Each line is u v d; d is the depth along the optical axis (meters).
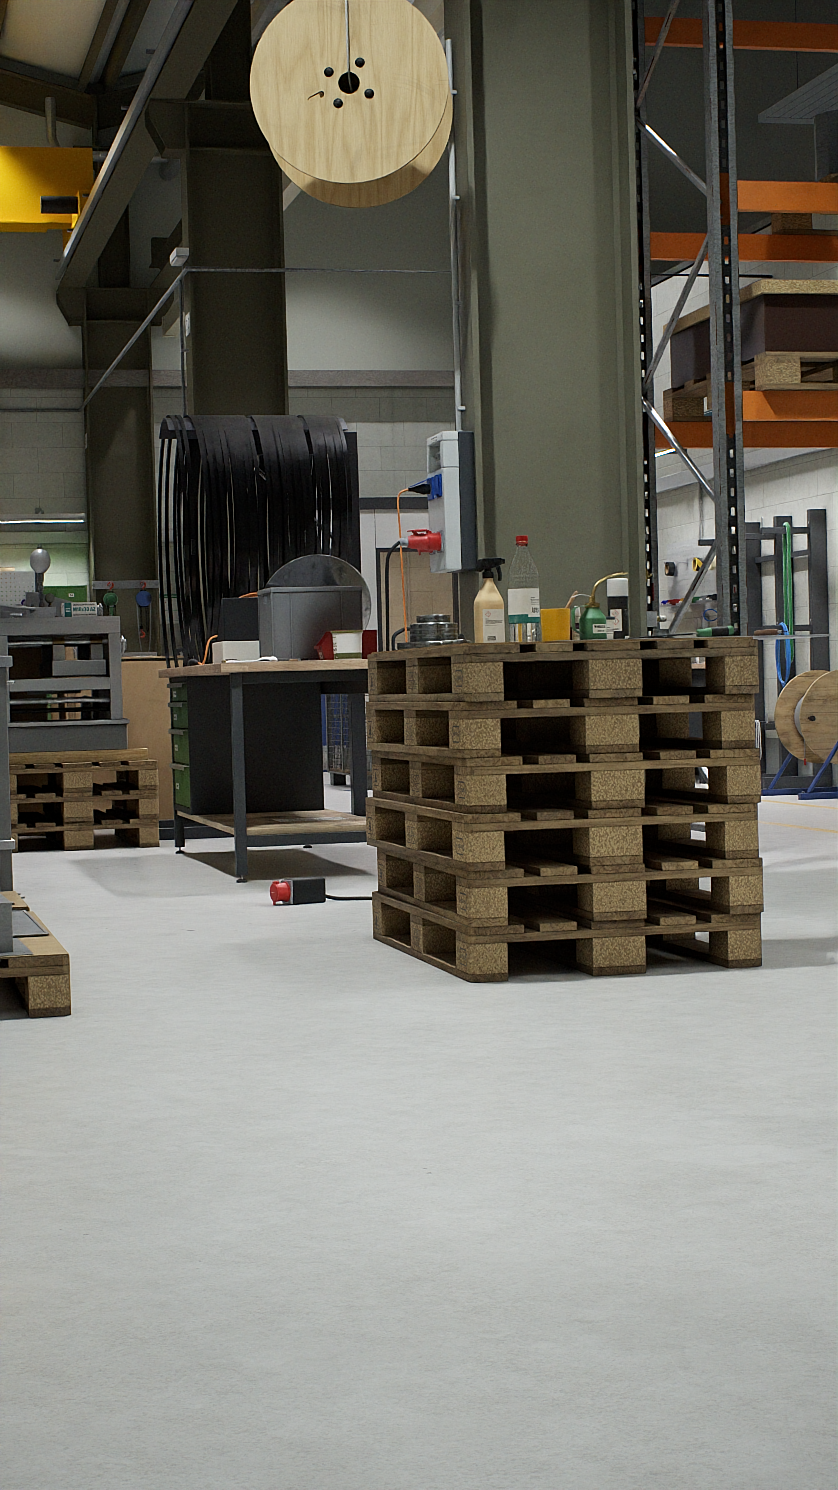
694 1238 3.239
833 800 14.509
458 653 6.122
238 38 16.386
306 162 8.600
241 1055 4.986
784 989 5.797
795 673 16.848
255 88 8.602
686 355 10.067
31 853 11.648
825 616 16.238
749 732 6.254
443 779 6.605
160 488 13.299
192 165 16.328
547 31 9.125
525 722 6.703
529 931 6.151
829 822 12.345
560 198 9.150
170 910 8.373
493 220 9.091
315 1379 2.626
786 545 16.813
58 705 12.943
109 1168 3.831
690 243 10.222
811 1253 3.136
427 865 6.546
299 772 10.887
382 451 24.492
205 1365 2.692
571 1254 3.168
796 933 7.053
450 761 6.253
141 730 13.706
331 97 8.589
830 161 9.847
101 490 23.690
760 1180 3.601
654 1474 2.279
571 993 5.834
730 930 6.245
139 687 13.719
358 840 9.616
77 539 23.743
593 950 6.159
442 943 6.611
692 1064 4.706
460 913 6.179
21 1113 4.361
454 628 6.928
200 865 10.520
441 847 6.590
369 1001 5.790
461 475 8.957
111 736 11.930
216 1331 2.835
